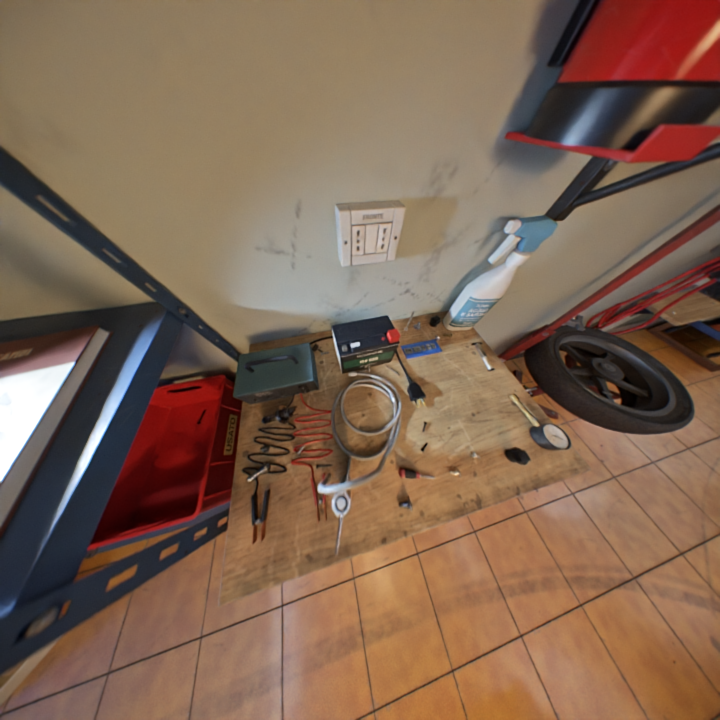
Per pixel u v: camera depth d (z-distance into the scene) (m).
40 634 0.128
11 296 0.254
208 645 0.629
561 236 0.403
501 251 0.321
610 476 0.937
